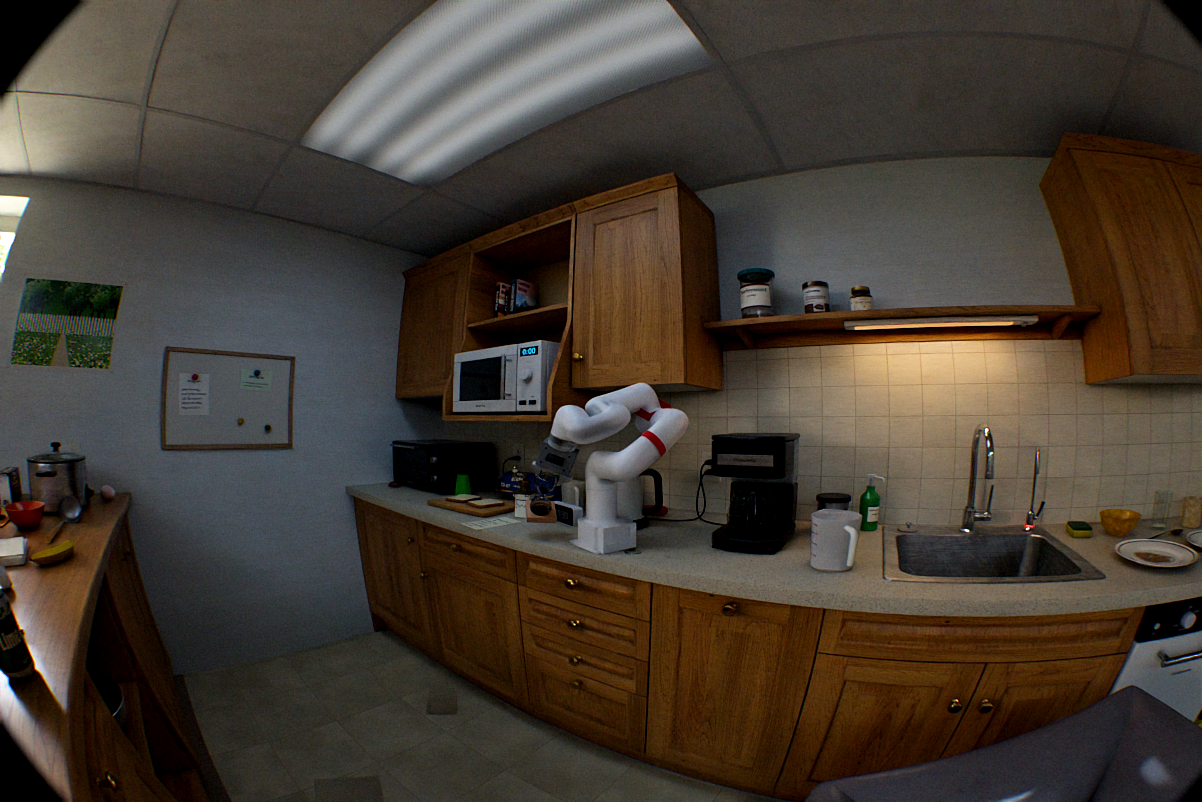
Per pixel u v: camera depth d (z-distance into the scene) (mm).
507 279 1925
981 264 999
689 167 1363
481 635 1297
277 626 1366
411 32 602
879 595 657
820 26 590
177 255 1041
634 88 922
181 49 316
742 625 835
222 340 1281
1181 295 414
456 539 1363
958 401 1054
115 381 868
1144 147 368
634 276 1298
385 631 1817
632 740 961
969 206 997
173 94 455
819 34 619
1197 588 234
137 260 883
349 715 1062
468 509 1407
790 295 1356
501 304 1810
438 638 1449
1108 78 300
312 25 468
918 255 1115
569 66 820
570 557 1033
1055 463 864
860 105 871
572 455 1077
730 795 817
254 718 840
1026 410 928
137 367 953
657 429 1051
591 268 1388
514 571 1198
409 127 1013
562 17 629
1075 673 401
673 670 910
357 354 1861
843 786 334
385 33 581
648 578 914
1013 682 485
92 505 640
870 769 608
